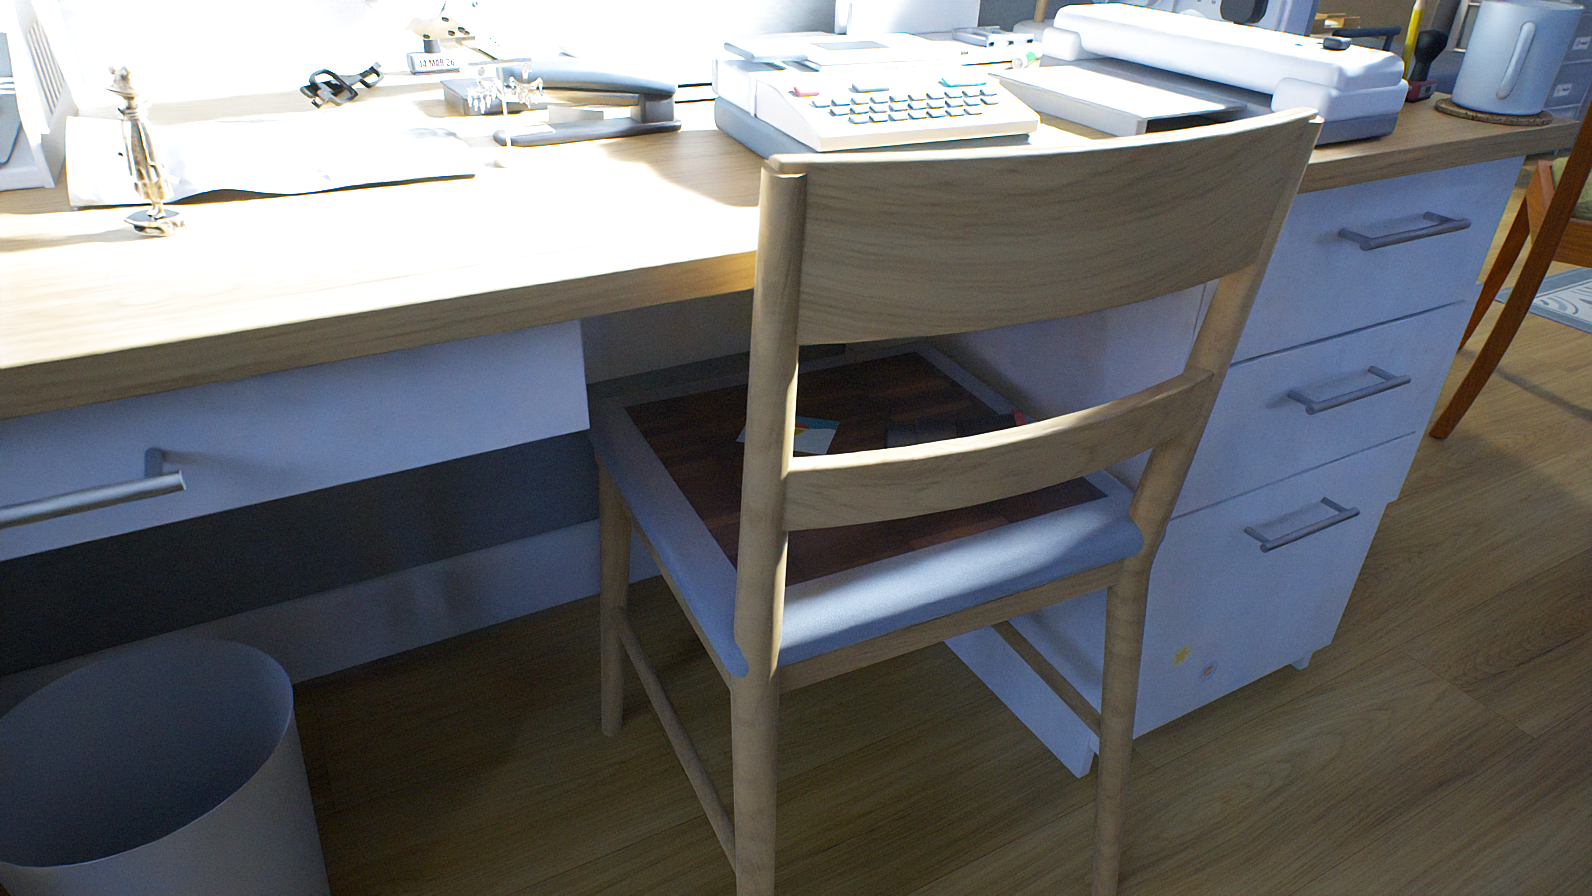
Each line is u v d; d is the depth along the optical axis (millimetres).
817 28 1225
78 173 589
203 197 621
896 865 1074
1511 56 885
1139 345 944
